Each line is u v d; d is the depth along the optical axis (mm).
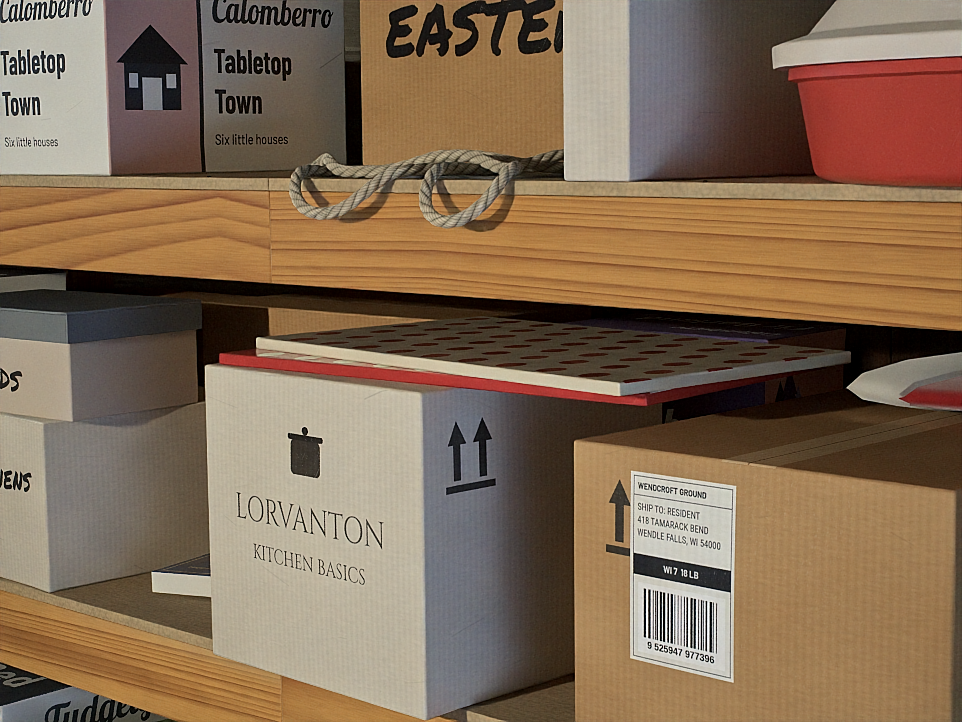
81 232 1981
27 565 2123
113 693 2022
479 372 1587
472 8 2036
